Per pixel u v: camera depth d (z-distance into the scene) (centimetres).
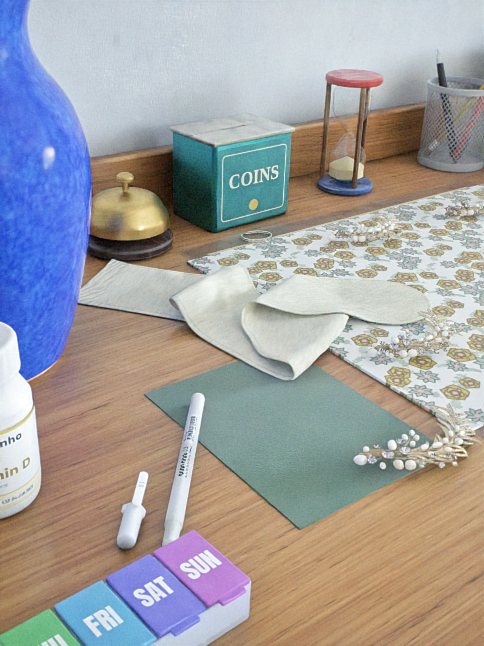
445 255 77.4
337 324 62.6
